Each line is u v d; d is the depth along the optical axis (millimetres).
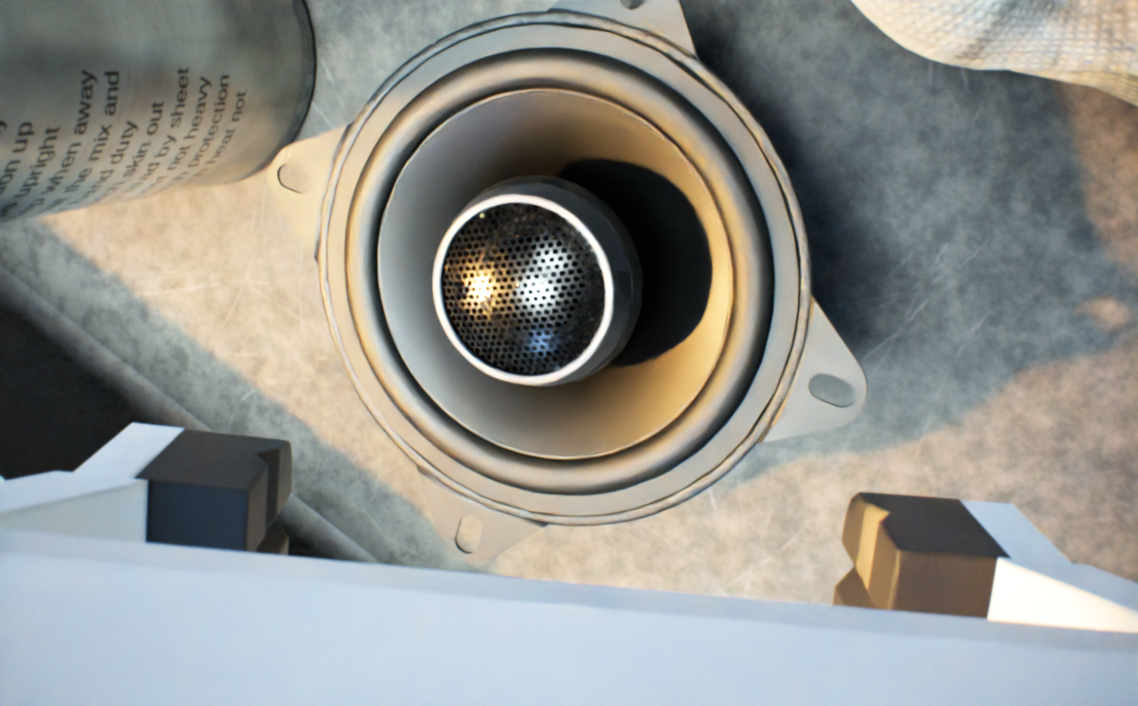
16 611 58
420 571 69
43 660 54
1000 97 256
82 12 232
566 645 60
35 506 92
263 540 115
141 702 52
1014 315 263
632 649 60
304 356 324
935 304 268
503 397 259
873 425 277
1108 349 258
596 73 234
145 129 254
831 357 231
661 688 57
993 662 62
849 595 118
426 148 252
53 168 235
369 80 304
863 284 272
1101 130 251
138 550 67
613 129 239
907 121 263
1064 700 59
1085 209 254
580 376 239
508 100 244
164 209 331
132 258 338
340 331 266
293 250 320
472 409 259
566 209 229
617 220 235
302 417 328
